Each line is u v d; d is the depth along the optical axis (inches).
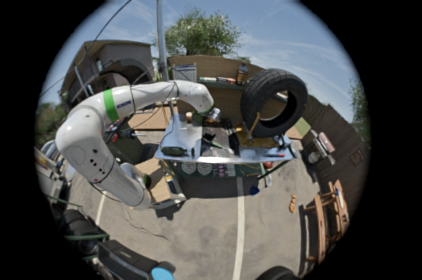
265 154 23.36
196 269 12.66
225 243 24.88
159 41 14.00
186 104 34.12
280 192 41.39
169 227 30.51
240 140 27.51
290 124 19.25
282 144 25.03
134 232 22.81
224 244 24.48
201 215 36.99
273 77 10.94
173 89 12.85
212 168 46.64
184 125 32.27
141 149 59.00
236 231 29.43
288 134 79.45
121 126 36.52
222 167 47.09
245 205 39.74
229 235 28.19
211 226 32.59
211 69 22.85
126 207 32.31
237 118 36.93
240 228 30.40
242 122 30.70
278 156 23.71
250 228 29.35
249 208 38.13
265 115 35.13
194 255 19.74
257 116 18.13
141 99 9.58
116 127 33.43
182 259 17.16
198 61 20.75
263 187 46.15
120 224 22.83
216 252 21.14
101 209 23.19
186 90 12.62
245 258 15.59
